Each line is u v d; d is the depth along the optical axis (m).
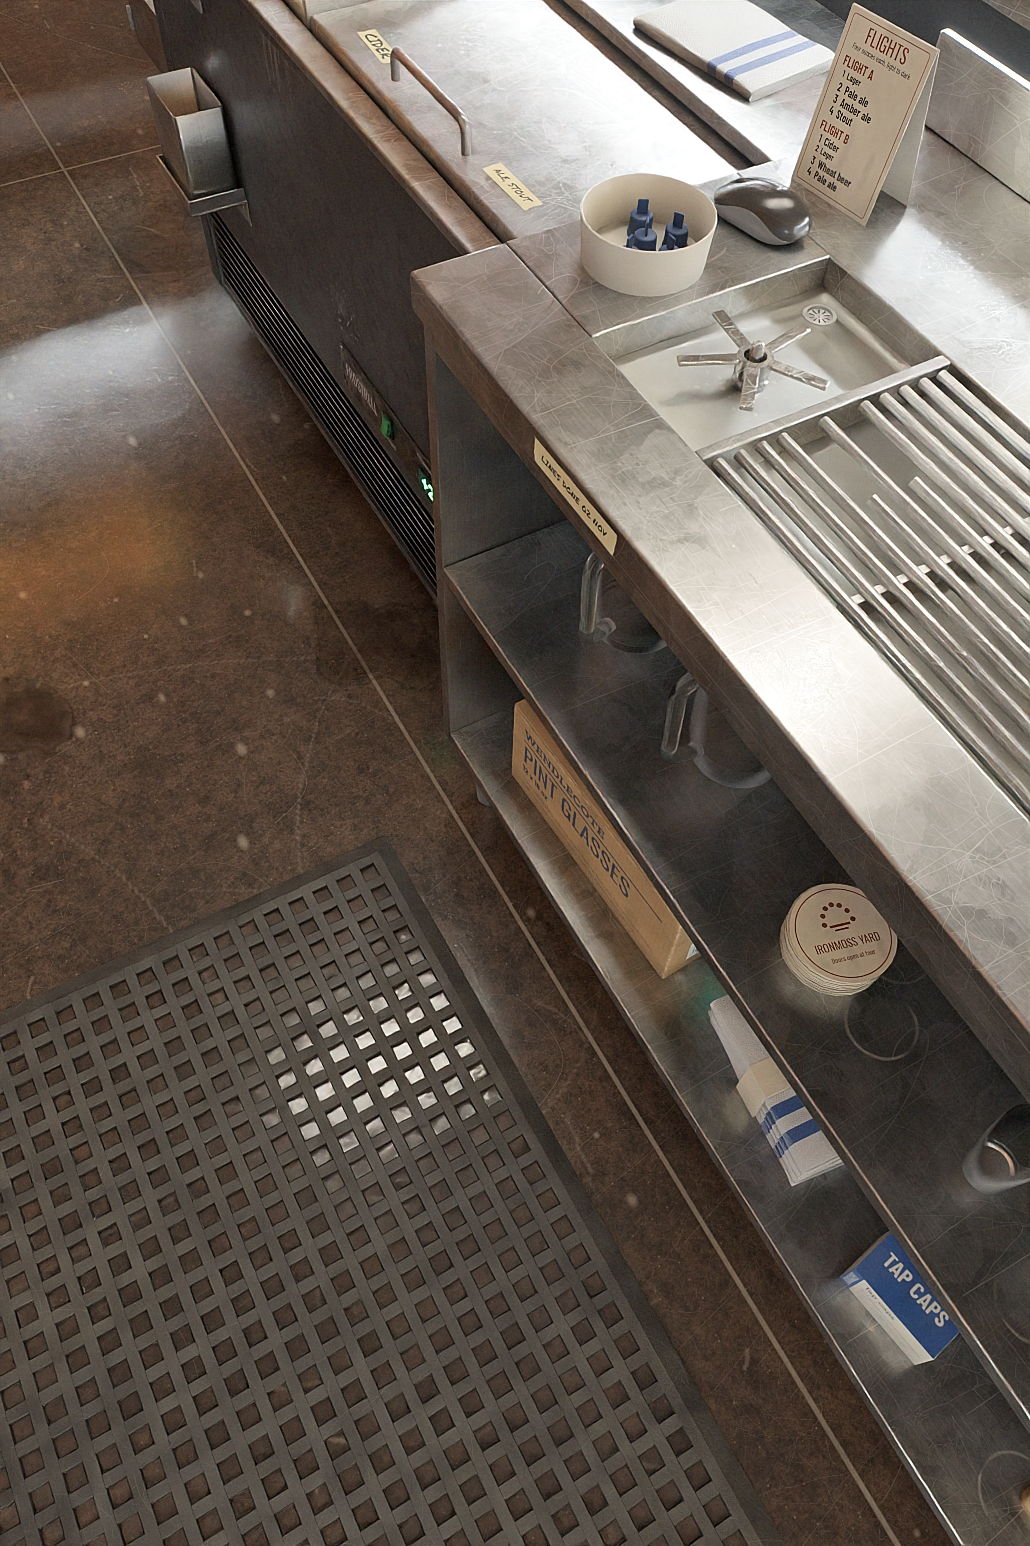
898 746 0.757
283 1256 1.398
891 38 0.992
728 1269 1.414
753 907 1.108
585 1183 1.465
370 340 1.619
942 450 0.920
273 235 1.837
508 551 1.351
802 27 1.414
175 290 2.434
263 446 2.183
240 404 2.245
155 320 2.378
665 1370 1.343
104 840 1.712
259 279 2.105
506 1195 1.454
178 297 2.421
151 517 2.074
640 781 1.182
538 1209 1.437
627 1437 1.306
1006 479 0.903
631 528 0.858
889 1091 1.014
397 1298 1.377
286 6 1.485
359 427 1.867
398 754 1.812
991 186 1.125
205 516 2.079
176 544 2.040
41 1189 1.431
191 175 1.823
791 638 0.805
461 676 1.531
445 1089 1.516
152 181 2.651
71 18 3.052
